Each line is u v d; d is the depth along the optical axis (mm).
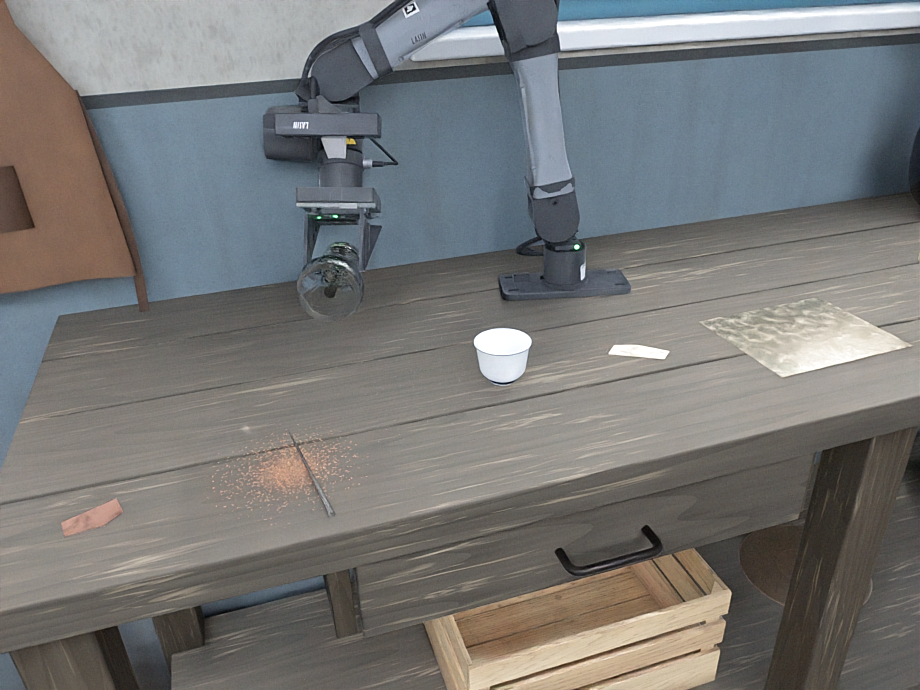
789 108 1316
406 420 805
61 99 925
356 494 697
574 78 1170
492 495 690
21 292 1056
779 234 1281
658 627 1103
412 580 717
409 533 675
